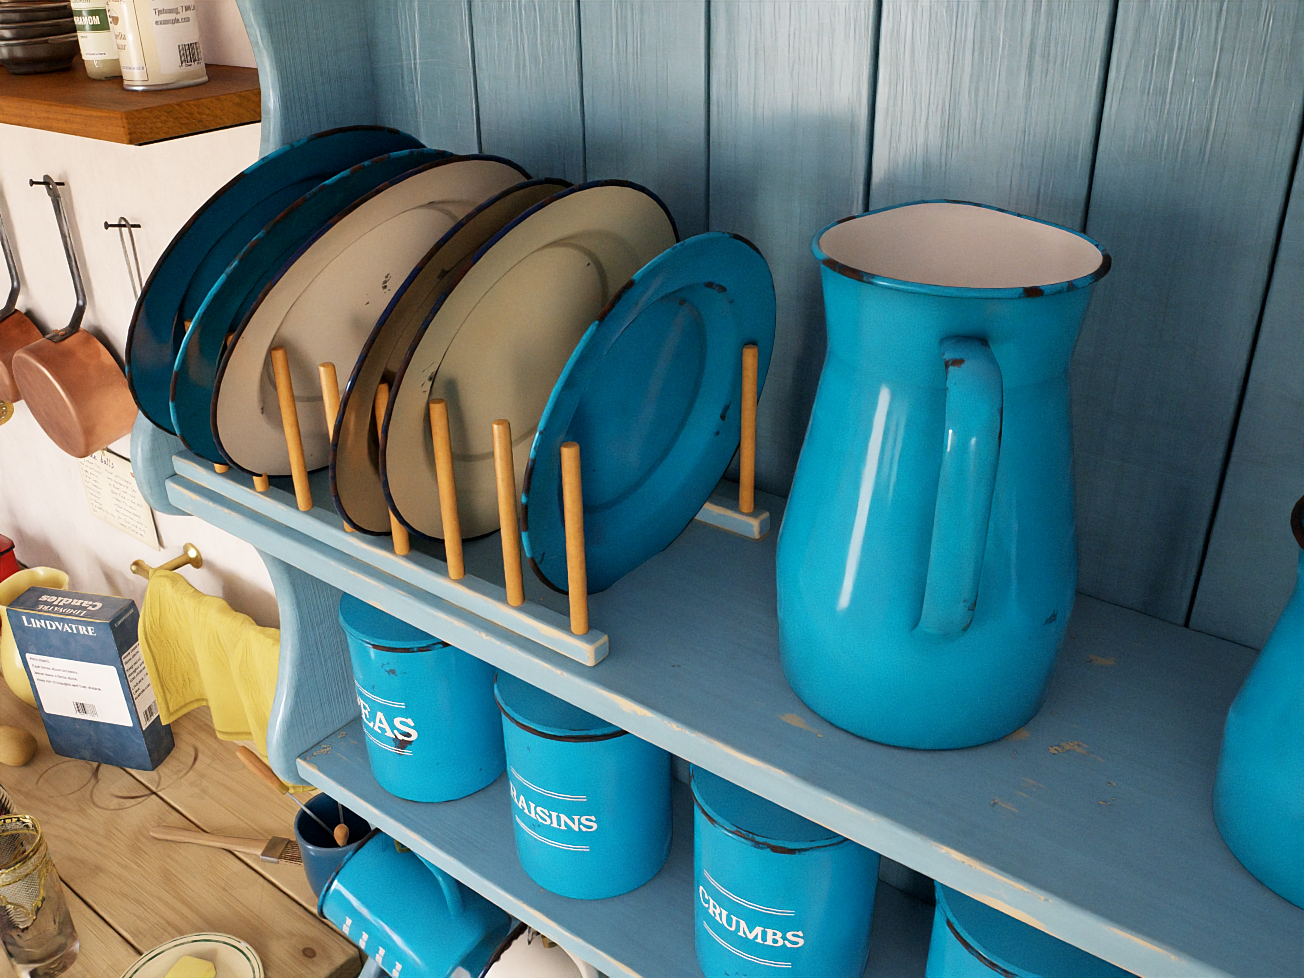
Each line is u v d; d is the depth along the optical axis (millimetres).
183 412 580
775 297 557
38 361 1079
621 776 656
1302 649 357
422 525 551
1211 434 481
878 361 396
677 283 484
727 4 542
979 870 396
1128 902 378
